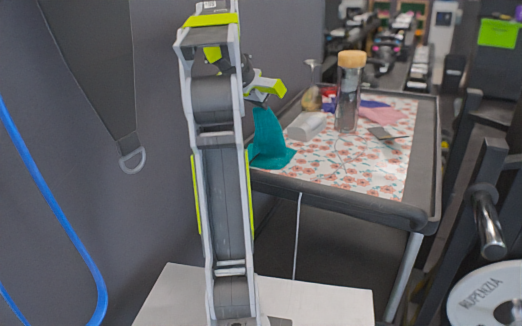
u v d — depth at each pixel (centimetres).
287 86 119.0
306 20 122.6
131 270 63.4
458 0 426.1
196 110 34.3
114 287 59.8
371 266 92.4
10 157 38.0
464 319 101.1
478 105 95.3
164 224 70.2
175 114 65.9
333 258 96.1
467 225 76.9
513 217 81.9
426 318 100.3
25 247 42.0
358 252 97.5
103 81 41.5
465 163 227.9
